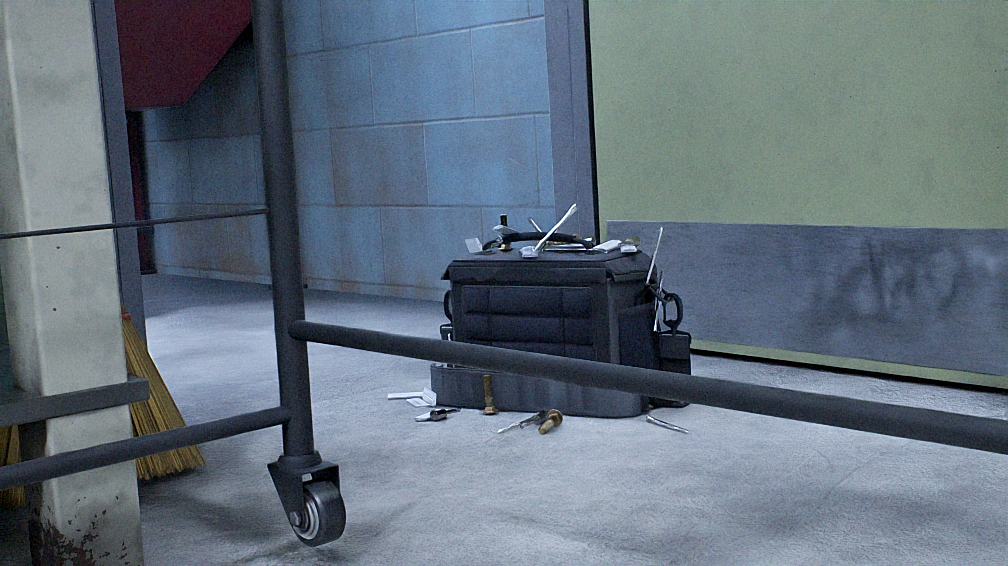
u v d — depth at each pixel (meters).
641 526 1.301
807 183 1.995
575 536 1.281
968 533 1.225
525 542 1.272
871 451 1.536
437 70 3.055
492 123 2.927
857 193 1.925
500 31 2.868
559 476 1.505
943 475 1.420
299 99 3.530
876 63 1.873
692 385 0.871
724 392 0.851
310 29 3.446
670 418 1.766
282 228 1.204
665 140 2.219
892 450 1.535
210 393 2.146
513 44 2.840
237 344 2.662
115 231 1.783
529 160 2.847
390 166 3.247
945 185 1.810
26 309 1.112
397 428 1.804
